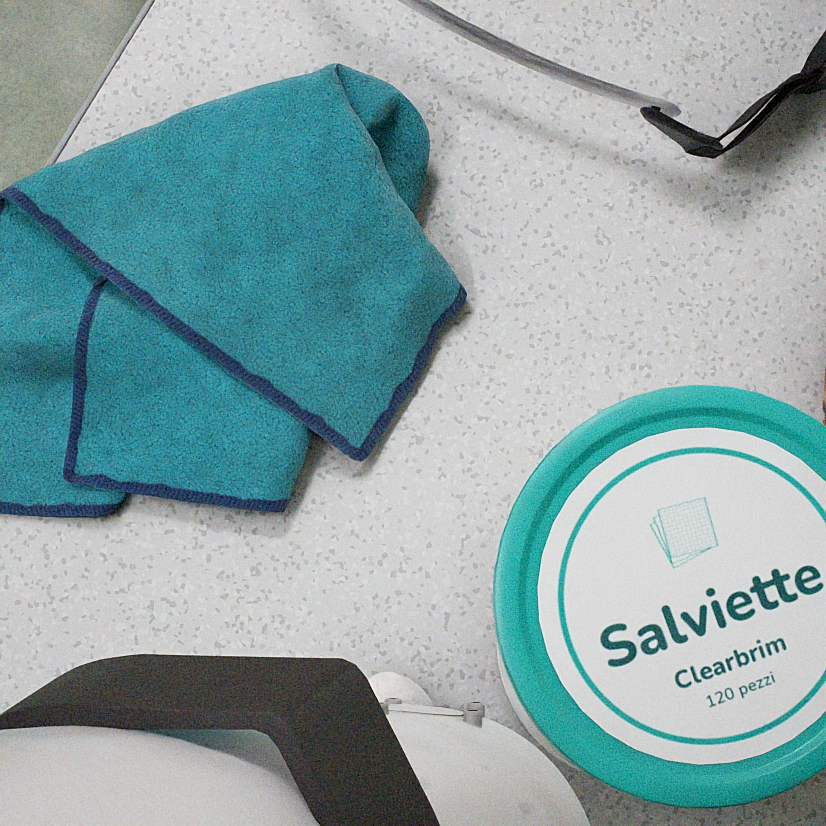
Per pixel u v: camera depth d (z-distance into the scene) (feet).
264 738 0.906
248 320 2.144
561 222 2.236
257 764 0.861
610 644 1.612
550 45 2.275
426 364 2.208
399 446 2.191
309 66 2.272
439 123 2.259
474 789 0.953
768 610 1.616
